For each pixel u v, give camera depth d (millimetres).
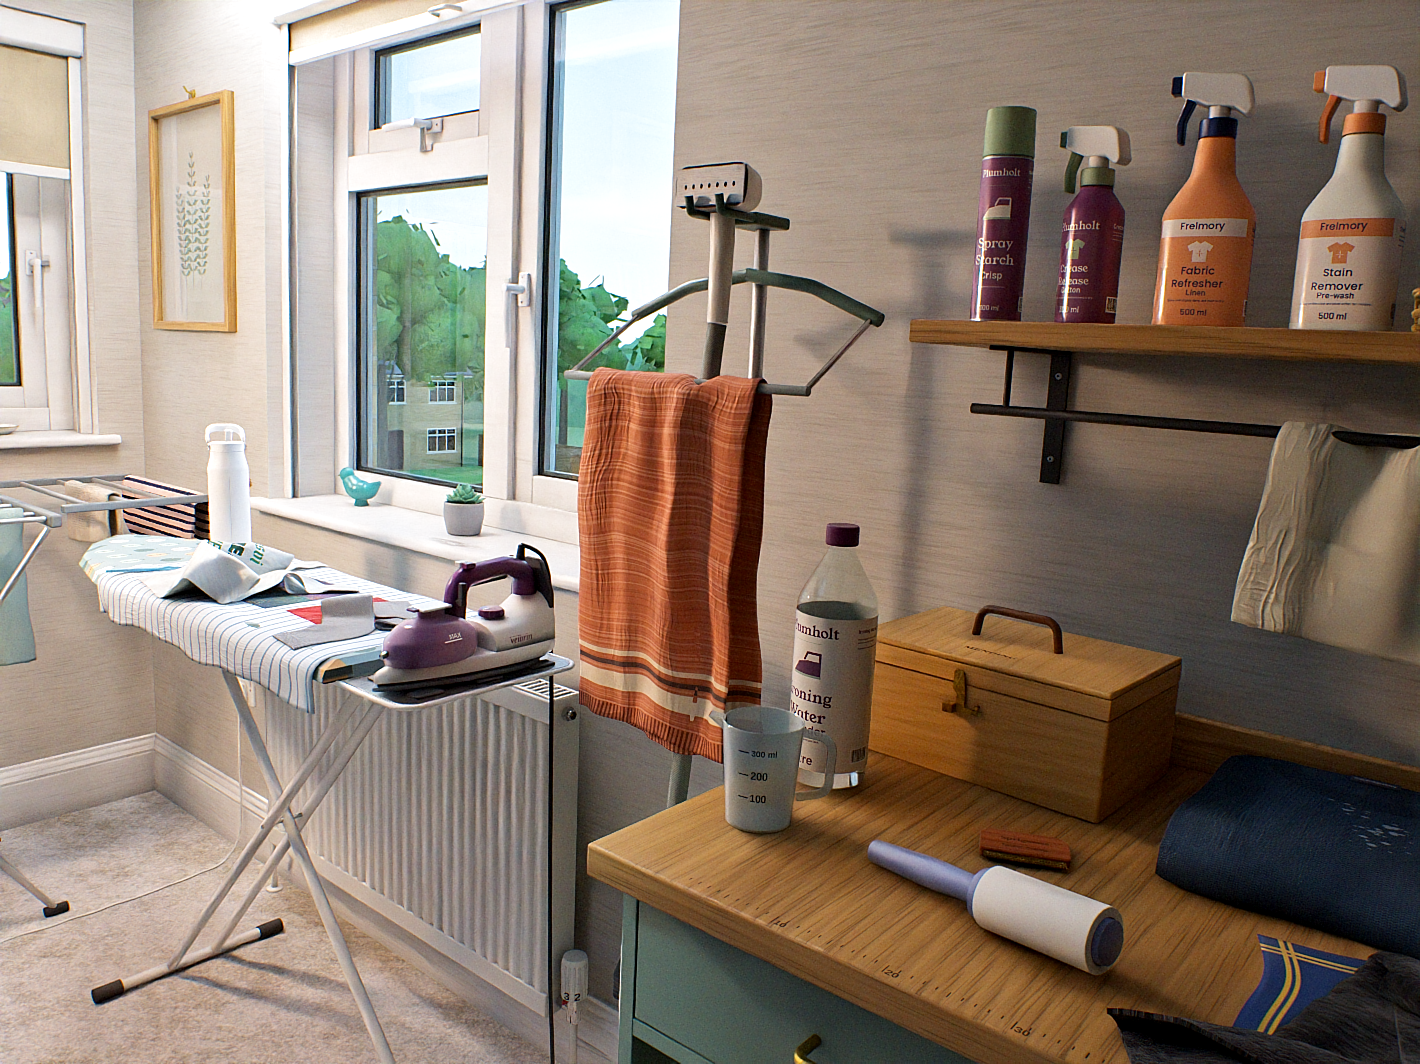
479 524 2168
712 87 1572
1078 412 1117
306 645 1512
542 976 1890
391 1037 2049
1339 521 967
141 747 3058
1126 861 960
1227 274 1034
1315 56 1073
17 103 2639
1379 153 956
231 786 2794
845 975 782
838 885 896
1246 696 1179
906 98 1374
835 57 1435
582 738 1895
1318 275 985
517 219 2154
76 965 2216
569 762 1845
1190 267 1050
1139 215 1203
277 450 2530
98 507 2350
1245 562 1011
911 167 1379
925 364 1395
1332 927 839
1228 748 1163
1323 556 974
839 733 1081
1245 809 970
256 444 2544
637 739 1806
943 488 1396
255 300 2485
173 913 2444
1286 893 855
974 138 1320
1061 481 1293
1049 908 773
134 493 2597
